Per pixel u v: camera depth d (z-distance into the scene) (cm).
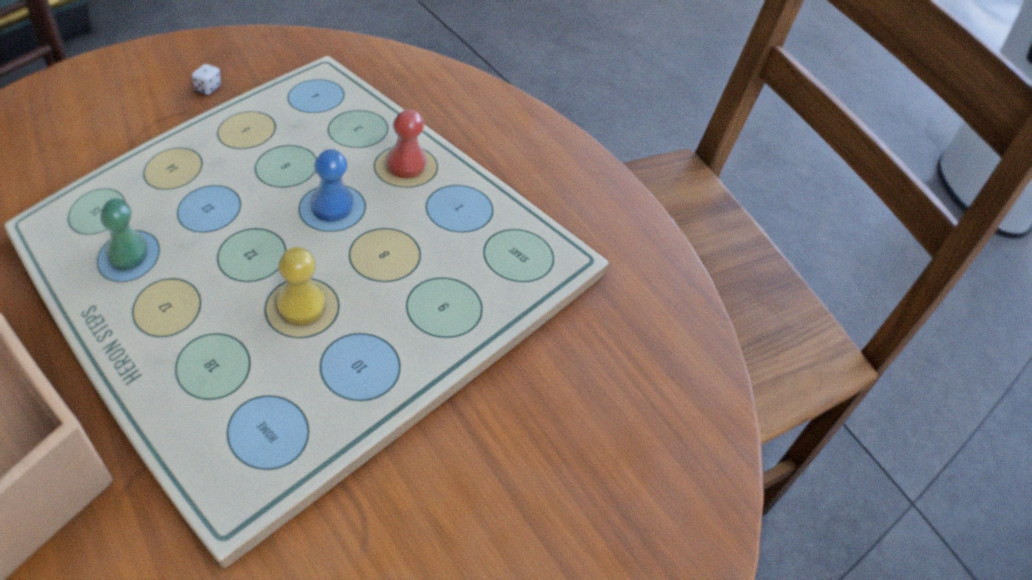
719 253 89.8
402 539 33.4
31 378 29.2
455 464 36.3
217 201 43.5
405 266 42.2
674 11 224.7
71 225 40.6
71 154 46.2
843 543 116.1
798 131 191.8
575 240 45.3
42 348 36.3
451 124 52.7
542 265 43.7
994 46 272.4
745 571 34.3
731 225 93.4
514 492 35.7
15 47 168.2
